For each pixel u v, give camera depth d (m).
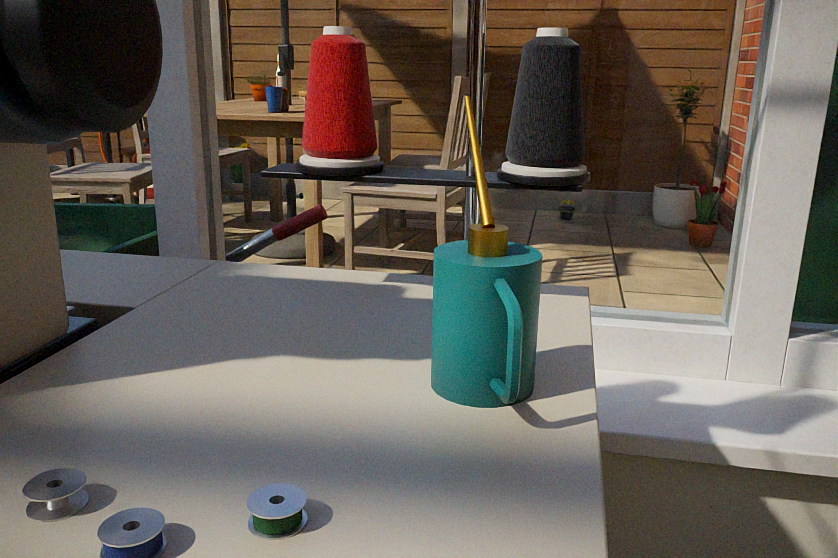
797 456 0.697
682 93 4.271
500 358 0.415
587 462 0.367
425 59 4.794
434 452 0.374
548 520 0.320
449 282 0.411
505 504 0.331
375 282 0.659
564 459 0.369
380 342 0.519
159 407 0.418
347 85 0.559
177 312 0.574
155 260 0.719
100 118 0.389
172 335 0.526
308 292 0.628
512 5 4.595
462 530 0.312
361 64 0.564
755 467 0.709
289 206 3.742
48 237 0.499
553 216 4.718
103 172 3.351
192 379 0.455
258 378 0.457
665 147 4.649
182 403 0.423
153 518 0.299
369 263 3.563
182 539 0.304
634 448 0.728
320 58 0.557
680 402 0.794
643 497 0.774
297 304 0.596
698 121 4.565
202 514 0.320
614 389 0.823
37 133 0.399
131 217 1.794
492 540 0.306
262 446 0.377
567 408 0.424
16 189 0.467
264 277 0.669
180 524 0.313
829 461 0.693
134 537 0.287
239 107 3.358
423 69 4.817
